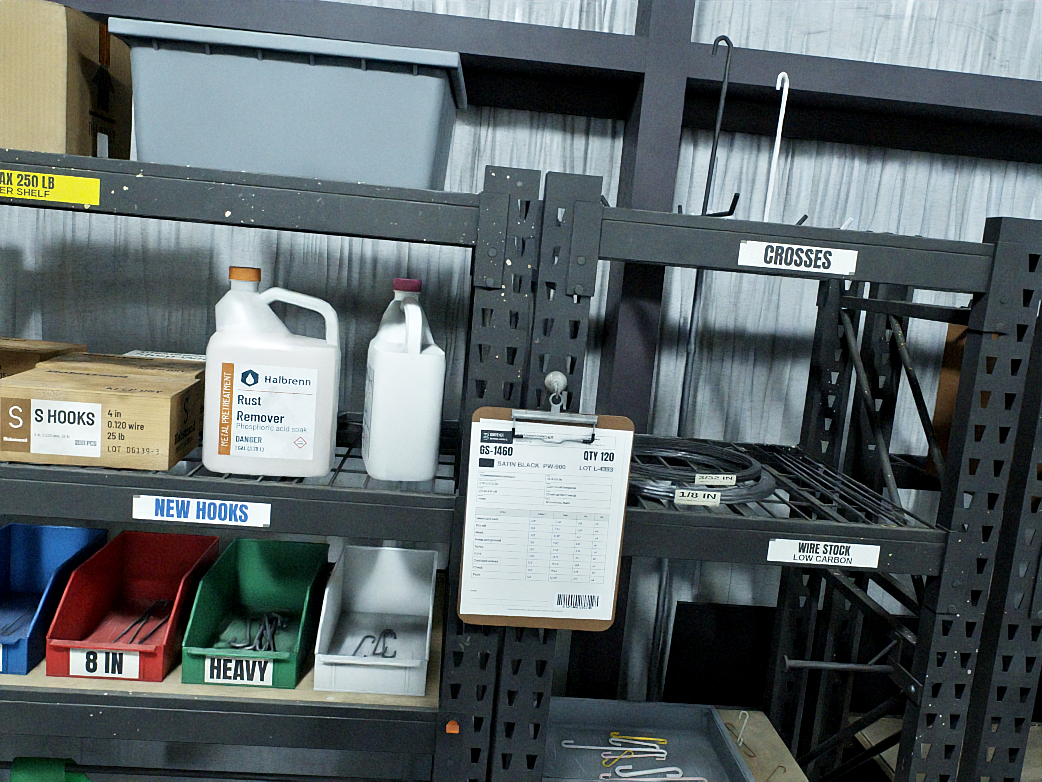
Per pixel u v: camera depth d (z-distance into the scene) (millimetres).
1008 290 1280
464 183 2087
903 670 1427
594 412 2183
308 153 1298
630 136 1993
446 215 1219
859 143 2103
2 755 2218
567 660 2277
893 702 1518
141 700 1297
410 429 1327
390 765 2290
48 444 1263
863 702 2064
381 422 1320
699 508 2238
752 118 2093
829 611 1962
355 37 1833
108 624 1512
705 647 2006
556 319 1249
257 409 1283
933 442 1660
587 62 1871
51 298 2059
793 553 1326
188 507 1257
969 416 1310
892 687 2059
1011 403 1332
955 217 2172
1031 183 2166
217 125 1287
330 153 1299
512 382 1258
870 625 2015
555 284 1283
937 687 2065
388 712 1324
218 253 2071
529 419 1239
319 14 1822
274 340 1280
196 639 1403
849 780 2115
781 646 1961
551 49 1862
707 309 2164
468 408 1260
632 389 1981
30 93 1259
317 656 1353
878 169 2142
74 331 2074
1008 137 2139
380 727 1327
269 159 1299
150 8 1800
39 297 2058
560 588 1277
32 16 1245
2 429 1253
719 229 1246
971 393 1309
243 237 2069
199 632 1417
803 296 2173
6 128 1263
